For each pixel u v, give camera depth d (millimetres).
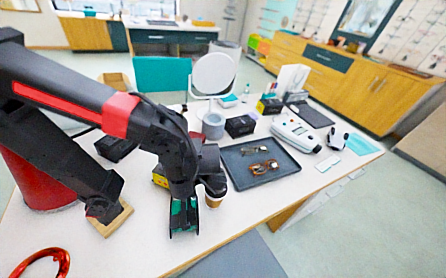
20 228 415
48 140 266
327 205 1389
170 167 308
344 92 2383
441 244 1256
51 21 3005
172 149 261
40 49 3154
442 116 1649
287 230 1198
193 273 596
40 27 2991
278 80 1118
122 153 613
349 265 1079
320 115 1011
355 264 1087
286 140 778
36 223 427
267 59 3544
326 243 1163
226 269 616
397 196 1548
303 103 1107
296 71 1036
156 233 443
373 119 2151
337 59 2379
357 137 893
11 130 229
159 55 2528
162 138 254
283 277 618
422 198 1566
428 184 1713
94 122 231
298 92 1055
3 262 365
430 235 1300
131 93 254
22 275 354
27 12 2821
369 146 843
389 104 1988
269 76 3553
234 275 606
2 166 1302
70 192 454
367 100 2167
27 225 422
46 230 418
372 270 1073
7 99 225
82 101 209
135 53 2466
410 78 1799
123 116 225
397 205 1473
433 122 1707
